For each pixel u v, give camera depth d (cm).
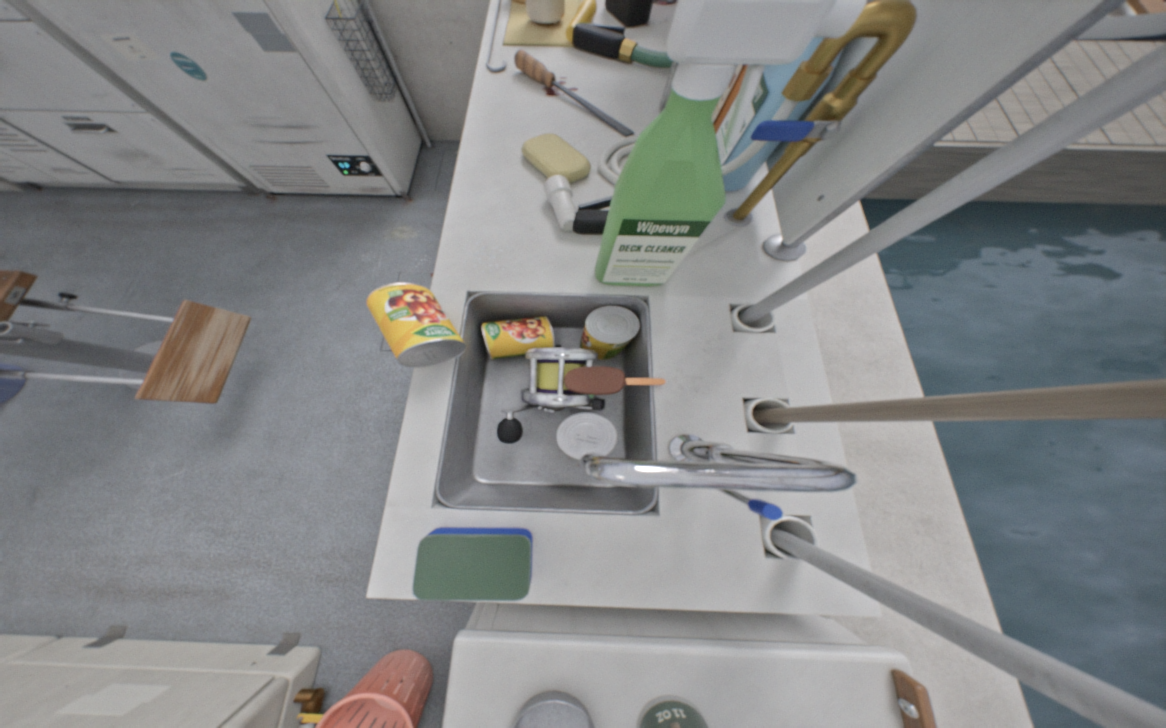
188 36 89.4
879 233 22.3
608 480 13.0
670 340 36.4
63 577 101.9
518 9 57.2
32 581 101.6
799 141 30.3
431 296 32.8
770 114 32.8
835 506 30.7
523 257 40.1
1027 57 18.2
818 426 33.2
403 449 32.5
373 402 120.3
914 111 23.5
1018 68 19.6
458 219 42.1
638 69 52.1
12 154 132.6
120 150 128.9
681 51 15.4
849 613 27.9
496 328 41.4
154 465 113.0
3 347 88.4
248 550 104.3
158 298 135.1
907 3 20.7
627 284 37.8
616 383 33.9
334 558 103.5
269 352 127.0
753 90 17.4
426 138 158.1
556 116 48.5
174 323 93.9
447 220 42.1
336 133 118.2
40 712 71.8
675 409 33.8
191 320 97.1
